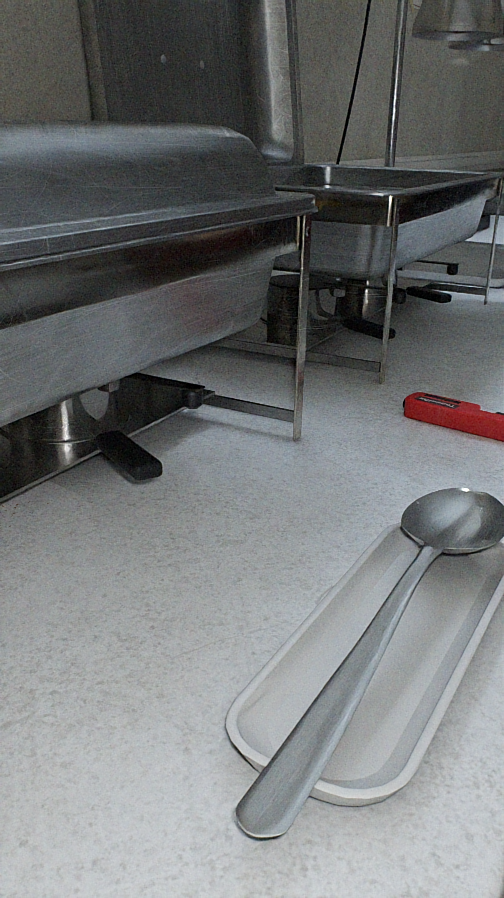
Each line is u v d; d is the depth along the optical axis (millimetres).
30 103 1077
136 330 517
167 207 514
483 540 515
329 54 1818
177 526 573
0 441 641
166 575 510
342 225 873
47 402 464
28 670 419
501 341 1095
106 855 315
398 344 1067
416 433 758
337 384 896
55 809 335
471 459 701
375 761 358
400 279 1367
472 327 1169
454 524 542
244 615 471
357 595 481
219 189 567
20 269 396
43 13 1065
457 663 411
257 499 617
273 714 385
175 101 1159
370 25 1981
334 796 329
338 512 599
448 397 861
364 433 755
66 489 626
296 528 574
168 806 338
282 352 947
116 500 610
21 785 347
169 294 536
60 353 457
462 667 404
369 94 2061
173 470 664
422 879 308
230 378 908
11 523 571
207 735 378
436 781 354
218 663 428
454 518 549
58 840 321
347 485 644
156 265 495
